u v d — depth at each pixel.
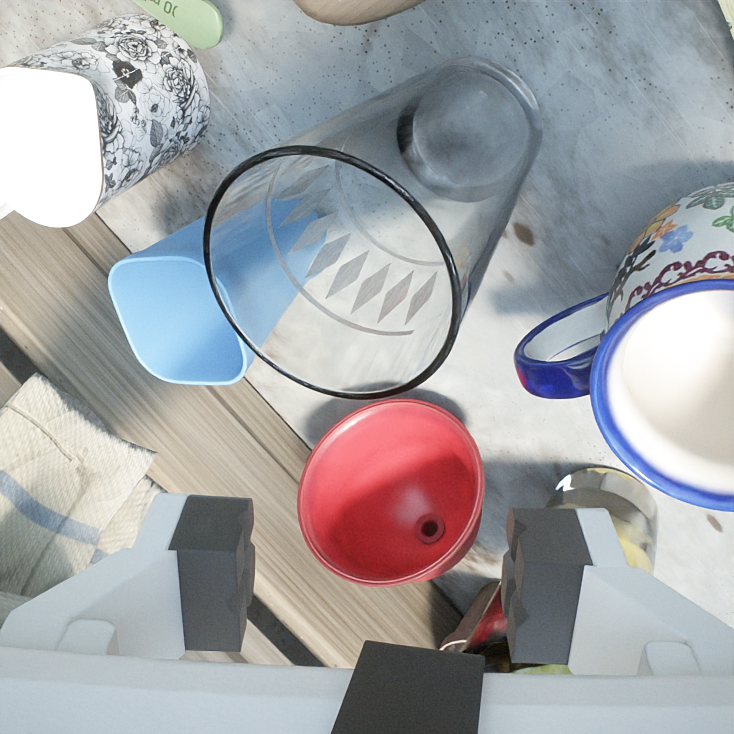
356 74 0.409
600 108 0.371
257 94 0.435
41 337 0.463
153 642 0.124
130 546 0.374
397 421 0.491
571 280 0.420
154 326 0.429
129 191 0.503
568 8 0.354
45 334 0.465
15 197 0.423
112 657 0.092
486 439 0.493
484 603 0.531
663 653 0.104
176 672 0.090
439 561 0.436
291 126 0.437
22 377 0.542
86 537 0.360
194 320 0.446
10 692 0.086
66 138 0.458
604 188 0.389
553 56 0.367
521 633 0.128
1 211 0.457
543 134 0.387
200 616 0.129
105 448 0.376
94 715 0.084
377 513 0.523
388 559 0.508
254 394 0.541
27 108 0.434
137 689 0.087
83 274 0.497
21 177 0.430
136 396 0.486
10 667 0.089
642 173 0.378
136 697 0.086
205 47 0.382
